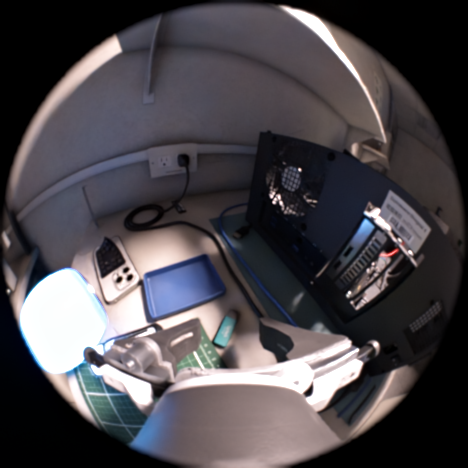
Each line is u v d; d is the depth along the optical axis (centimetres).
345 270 14.5
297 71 19.1
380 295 9.6
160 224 28.5
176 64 13.9
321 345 5.4
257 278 21.0
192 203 37.8
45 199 12.4
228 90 24.5
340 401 5.4
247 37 7.8
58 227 20.3
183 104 23.3
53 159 10.1
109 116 15.5
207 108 26.5
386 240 9.0
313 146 13.5
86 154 17.5
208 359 12.0
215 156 37.2
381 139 35.2
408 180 121.5
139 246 23.8
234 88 24.5
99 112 13.0
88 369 5.1
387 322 7.4
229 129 33.1
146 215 31.7
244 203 39.4
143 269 20.2
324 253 17.4
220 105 27.1
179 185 37.9
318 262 18.4
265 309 17.8
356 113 28.5
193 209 35.4
